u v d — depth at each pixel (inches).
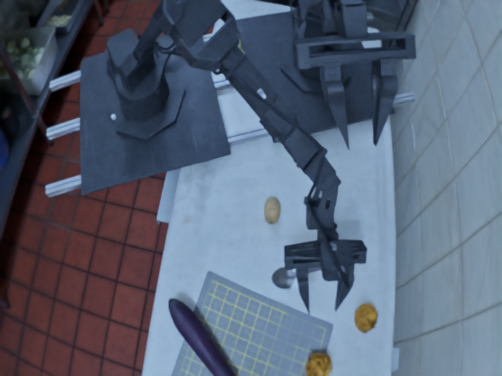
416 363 31.24
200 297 28.77
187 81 36.14
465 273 25.79
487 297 21.71
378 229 31.83
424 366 29.42
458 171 29.58
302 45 14.48
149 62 31.51
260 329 27.94
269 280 29.70
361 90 36.86
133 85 31.15
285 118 20.41
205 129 33.94
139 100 31.36
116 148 32.76
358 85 37.11
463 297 25.36
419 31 40.96
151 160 32.42
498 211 22.10
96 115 34.16
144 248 64.37
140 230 65.66
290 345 27.48
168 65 36.47
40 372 53.11
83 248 63.49
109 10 88.51
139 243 64.67
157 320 27.89
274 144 34.86
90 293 60.23
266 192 32.85
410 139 42.55
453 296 27.11
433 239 33.12
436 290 30.58
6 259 61.00
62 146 71.94
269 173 33.61
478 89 26.41
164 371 26.26
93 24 87.07
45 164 70.03
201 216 31.67
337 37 15.07
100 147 32.74
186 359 26.68
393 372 36.16
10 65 50.80
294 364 26.86
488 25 24.25
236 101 36.66
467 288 25.00
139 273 62.45
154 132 33.18
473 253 25.04
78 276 61.27
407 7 42.12
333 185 21.76
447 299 28.08
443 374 25.53
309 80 36.46
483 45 25.34
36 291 59.29
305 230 31.57
